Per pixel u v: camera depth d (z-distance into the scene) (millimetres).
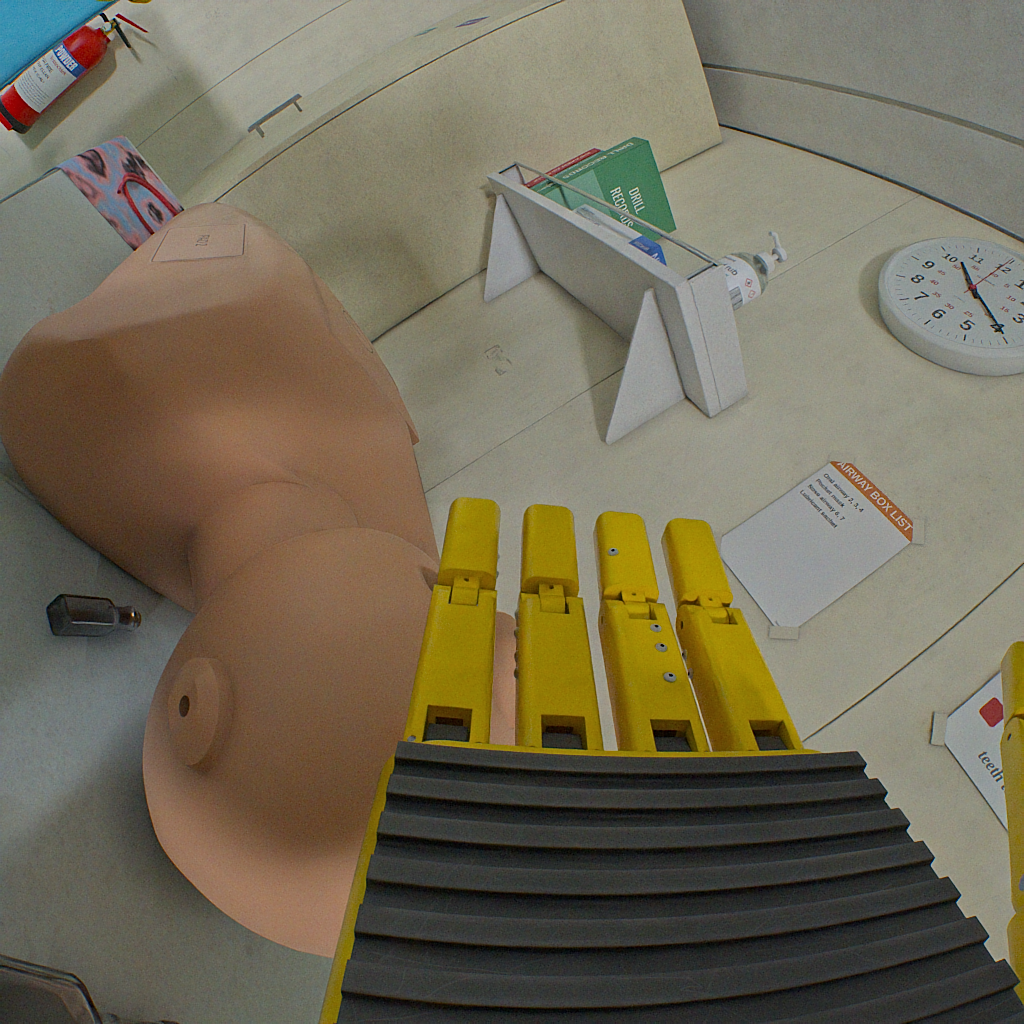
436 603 126
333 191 1040
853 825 64
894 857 58
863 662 528
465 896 55
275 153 945
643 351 739
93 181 578
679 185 1184
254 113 1550
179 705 207
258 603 244
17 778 194
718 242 1005
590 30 960
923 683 487
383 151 1020
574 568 142
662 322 717
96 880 200
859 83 804
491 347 1094
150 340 268
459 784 70
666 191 1188
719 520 695
